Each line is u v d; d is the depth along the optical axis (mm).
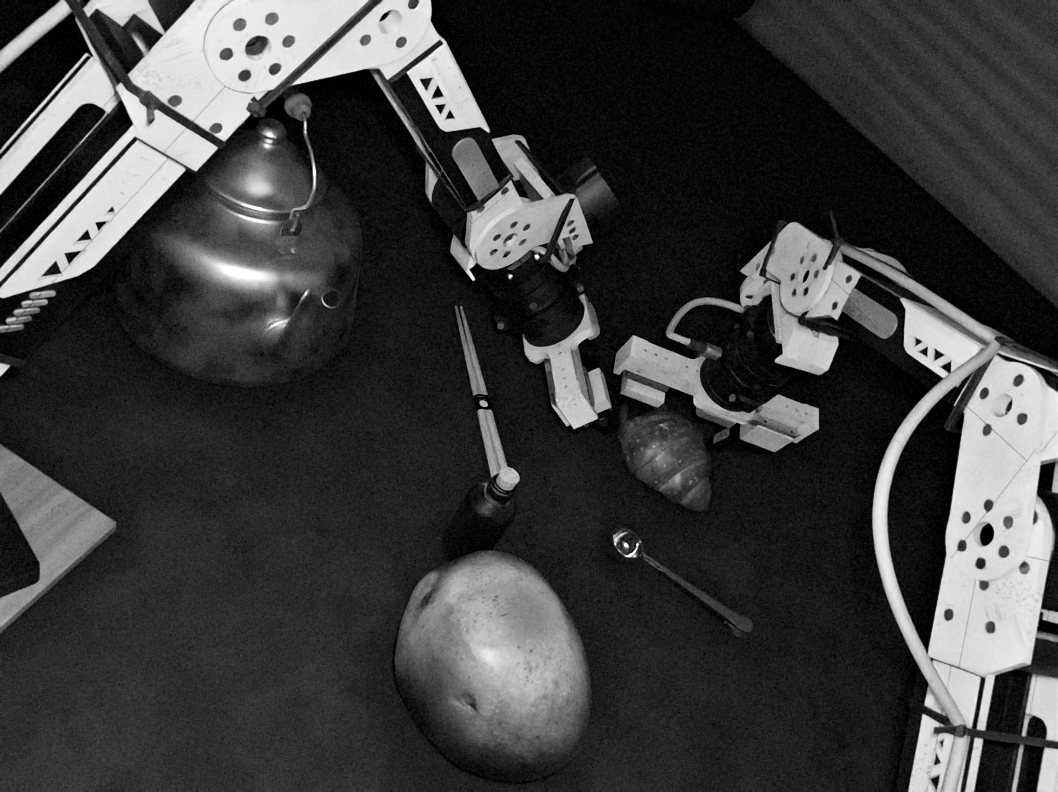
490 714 500
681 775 622
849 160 1570
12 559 519
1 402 613
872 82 1653
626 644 680
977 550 412
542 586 547
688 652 698
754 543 811
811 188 1419
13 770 471
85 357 664
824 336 636
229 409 684
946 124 1562
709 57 1649
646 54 1534
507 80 1256
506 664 502
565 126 1229
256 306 633
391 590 632
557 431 810
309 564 621
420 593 560
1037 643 385
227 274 616
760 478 877
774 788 645
